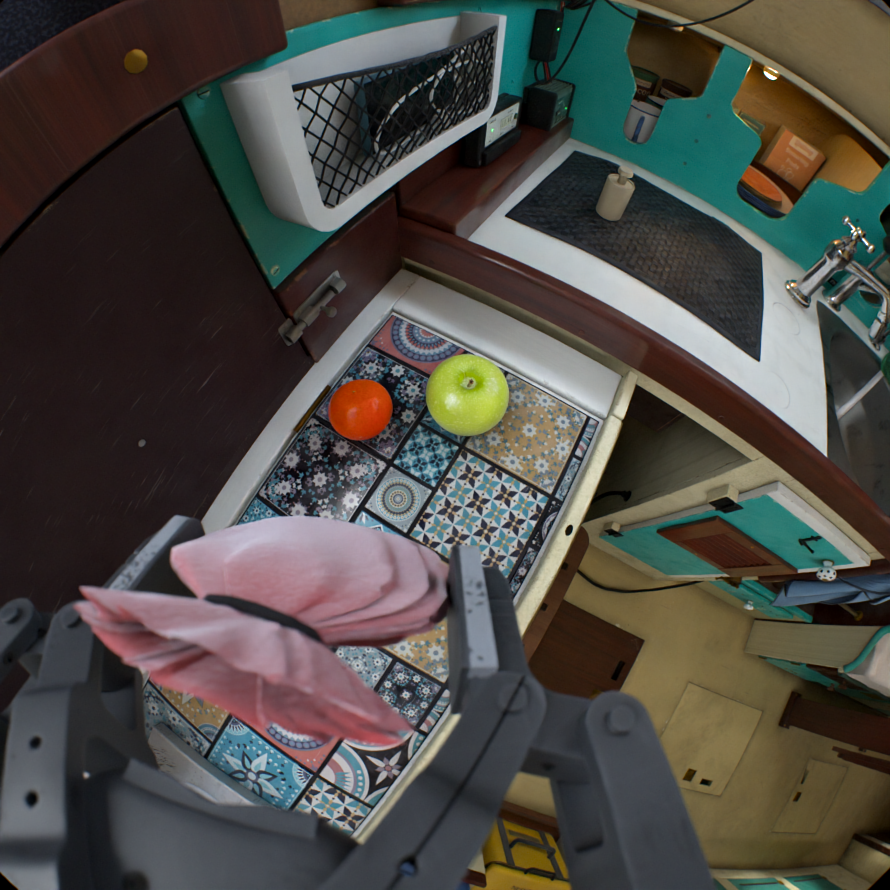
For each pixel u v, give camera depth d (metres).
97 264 0.119
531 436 0.346
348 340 0.383
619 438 1.051
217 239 0.182
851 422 0.448
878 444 0.377
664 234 0.418
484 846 0.603
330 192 0.205
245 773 0.222
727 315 0.368
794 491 0.353
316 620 0.054
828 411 0.326
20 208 0.066
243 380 0.277
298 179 0.173
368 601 0.063
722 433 0.372
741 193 0.438
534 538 0.312
